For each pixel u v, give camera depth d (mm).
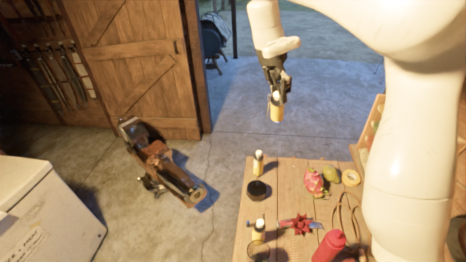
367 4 184
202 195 1512
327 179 800
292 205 754
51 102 2568
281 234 670
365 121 2498
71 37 1928
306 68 3873
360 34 201
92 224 1365
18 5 1791
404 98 220
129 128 1726
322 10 240
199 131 2296
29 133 2745
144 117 2244
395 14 165
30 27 1918
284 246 637
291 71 3775
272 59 479
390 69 239
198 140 2364
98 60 1836
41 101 2607
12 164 1016
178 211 1701
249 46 5103
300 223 657
